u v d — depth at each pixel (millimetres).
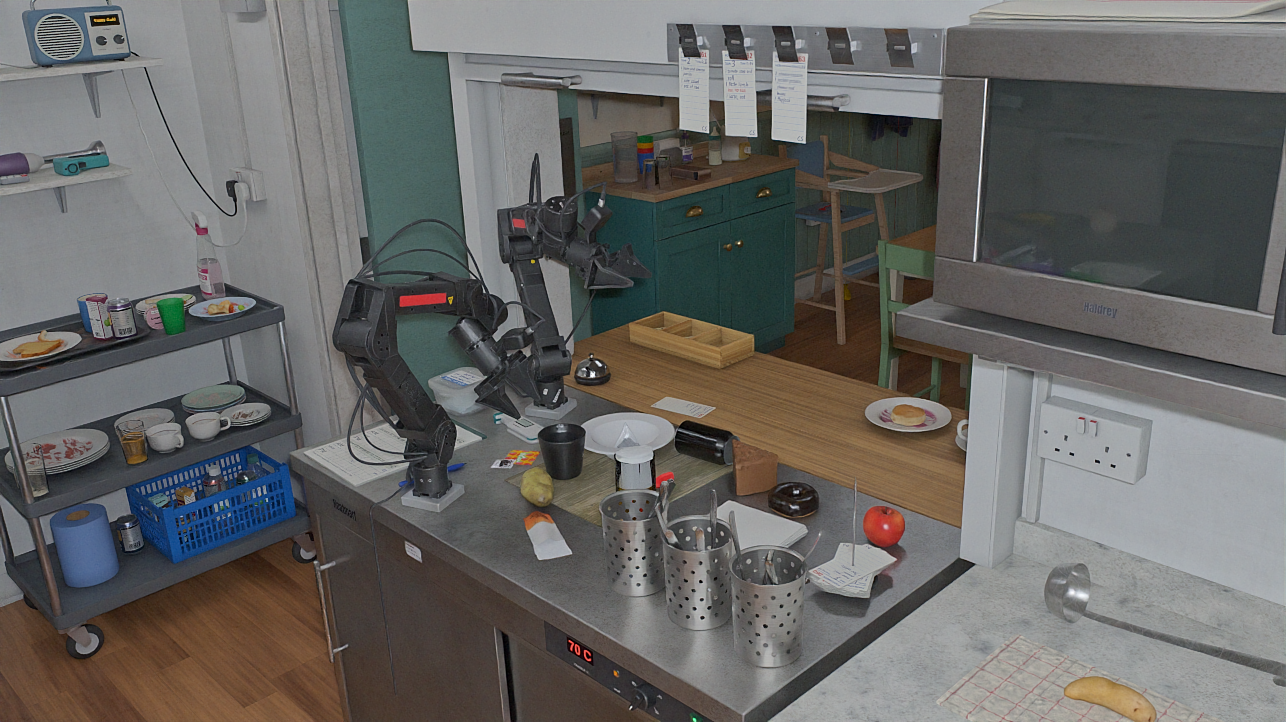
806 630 1571
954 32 1118
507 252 2346
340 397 3360
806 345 5308
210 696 2946
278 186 3258
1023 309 1147
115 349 3044
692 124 1768
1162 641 1511
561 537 1847
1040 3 1181
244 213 3343
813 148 5490
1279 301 927
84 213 3334
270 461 3572
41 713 2909
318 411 3483
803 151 5439
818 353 5198
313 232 3176
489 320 2024
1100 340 1135
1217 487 1499
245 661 3088
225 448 3245
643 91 1944
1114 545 1633
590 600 1667
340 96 3195
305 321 3375
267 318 3247
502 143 2422
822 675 1523
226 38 3208
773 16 1605
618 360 2636
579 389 2476
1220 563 1525
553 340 2290
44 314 3318
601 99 4670
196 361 3682
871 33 1490
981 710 1387
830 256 6085
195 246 3594
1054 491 1680
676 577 1562
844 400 2348
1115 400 1570
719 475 2036
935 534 1807
